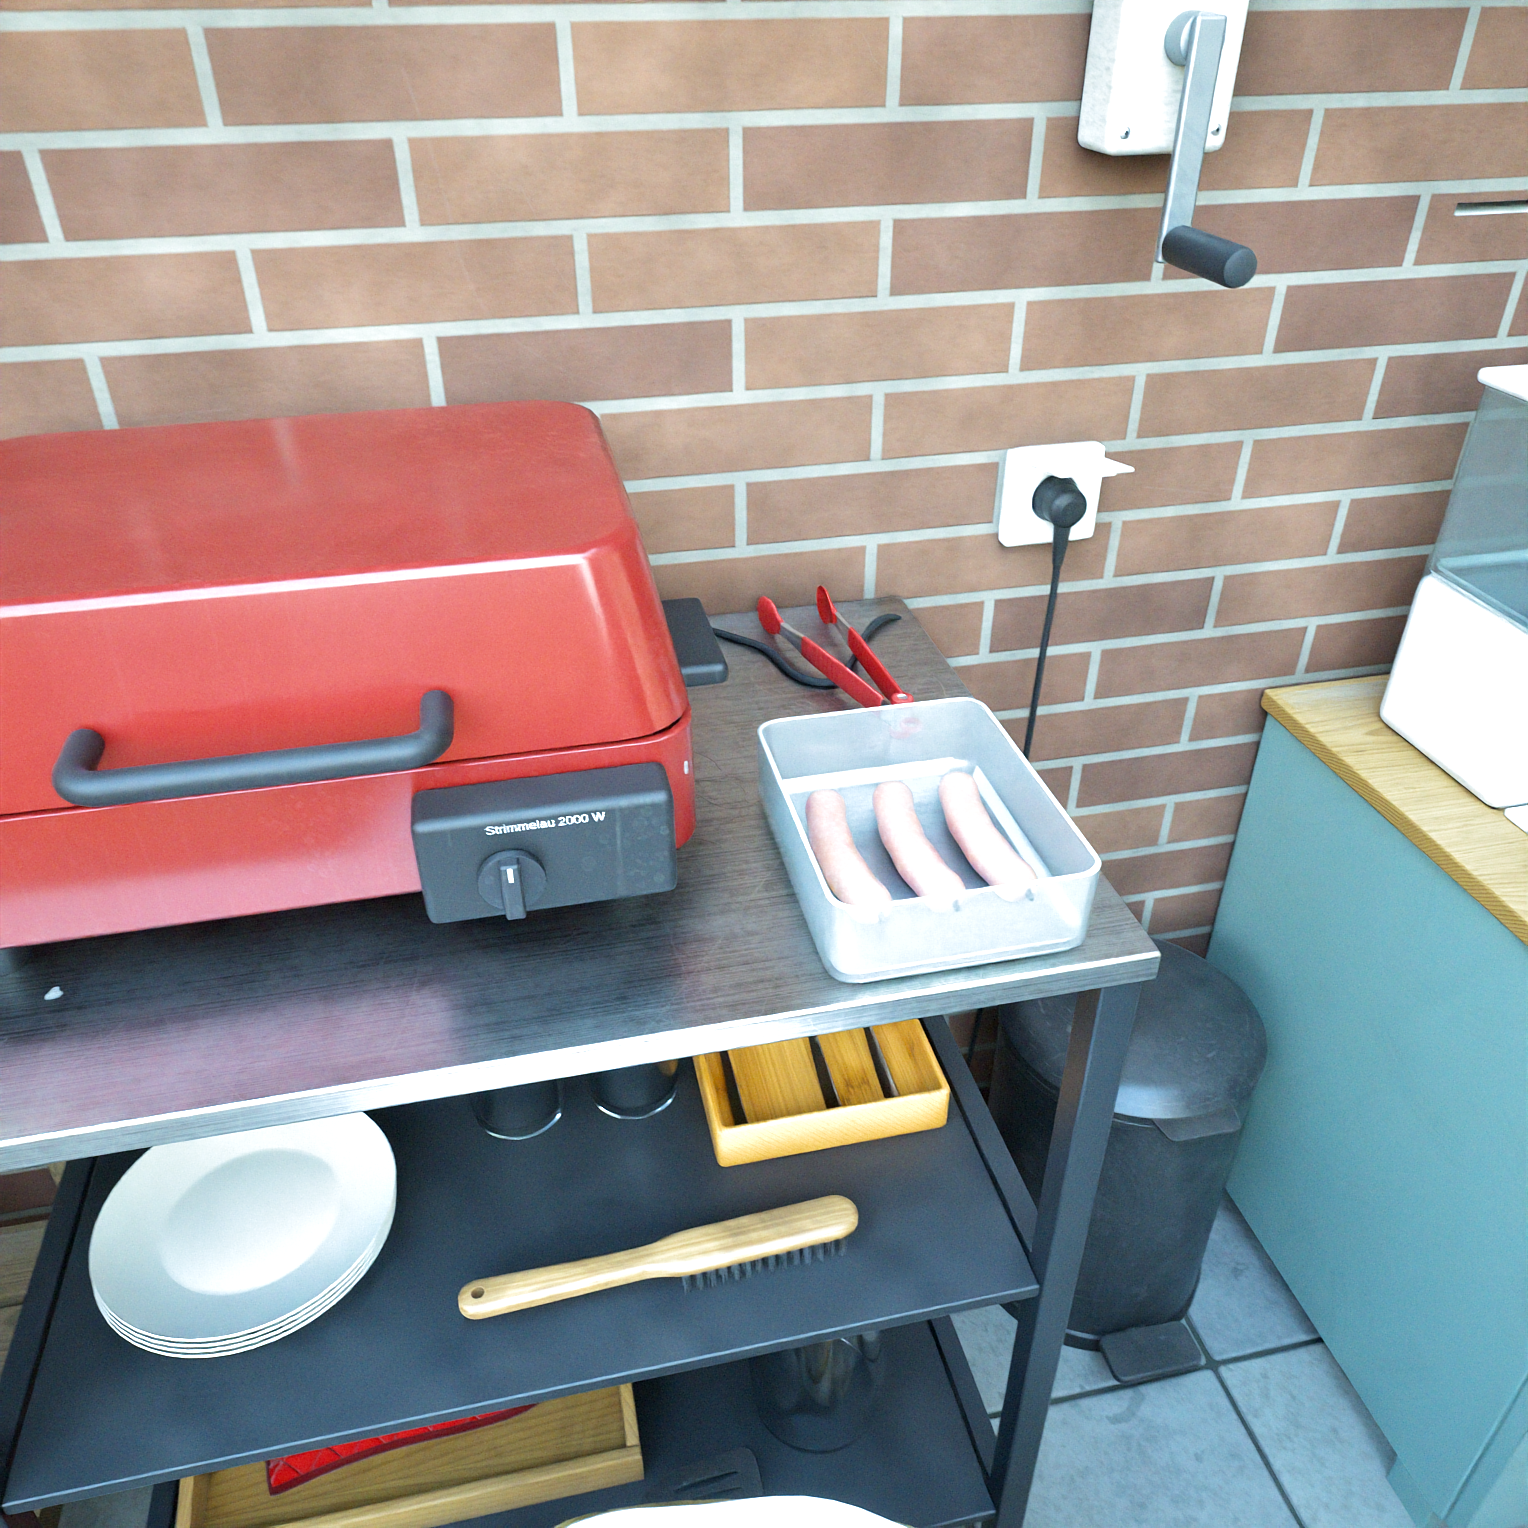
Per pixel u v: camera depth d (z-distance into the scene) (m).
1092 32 0.842
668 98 0.816
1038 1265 0.838
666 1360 0.794
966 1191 0.902
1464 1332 1.042
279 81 0.765
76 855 0.605
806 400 0.946
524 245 0.845
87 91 0.747
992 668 1.116
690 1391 1.086
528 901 0.627
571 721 0.628
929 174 0.878
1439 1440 1.091
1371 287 0.998
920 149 0.867
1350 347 1.023
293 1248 0.839
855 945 0.680
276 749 0.602
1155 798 1.245
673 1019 0.633
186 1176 0.888
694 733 0.866
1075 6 0.840
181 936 0.689
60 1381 0.785
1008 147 0.880
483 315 0.863
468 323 0.864
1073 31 0.848
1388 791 1.048
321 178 0.798
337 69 0.768
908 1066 0.997
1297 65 0.893
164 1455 0.746
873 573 1.038
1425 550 1.152
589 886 0.639
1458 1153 1.023
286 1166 0.897
